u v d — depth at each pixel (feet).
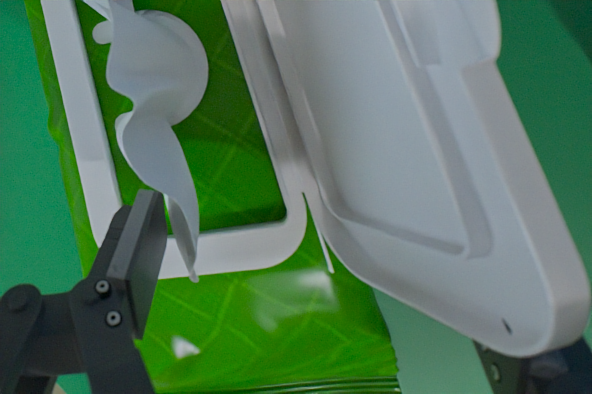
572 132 0.563
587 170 0.554
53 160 0.836
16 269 0.841
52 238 0.820
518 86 0.589
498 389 0.316
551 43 0.581
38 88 0.866
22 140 0.866
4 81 0.897
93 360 0.328
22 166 0.860
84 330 0.351
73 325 0.374
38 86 0.866
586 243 0.547
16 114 0.878
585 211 0.551
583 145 0.558
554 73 0.576
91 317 0.360
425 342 0.596
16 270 0.841
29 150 0.858
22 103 0.876
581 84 0.565
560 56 0.576
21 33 0.894
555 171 0.565
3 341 0.355
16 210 0.855
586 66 0.565
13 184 0.863
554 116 0.572
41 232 0.830
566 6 0.579
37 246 0.830
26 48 0.886
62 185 0.824
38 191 0.841
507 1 0.603
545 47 0.583
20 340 0.353
